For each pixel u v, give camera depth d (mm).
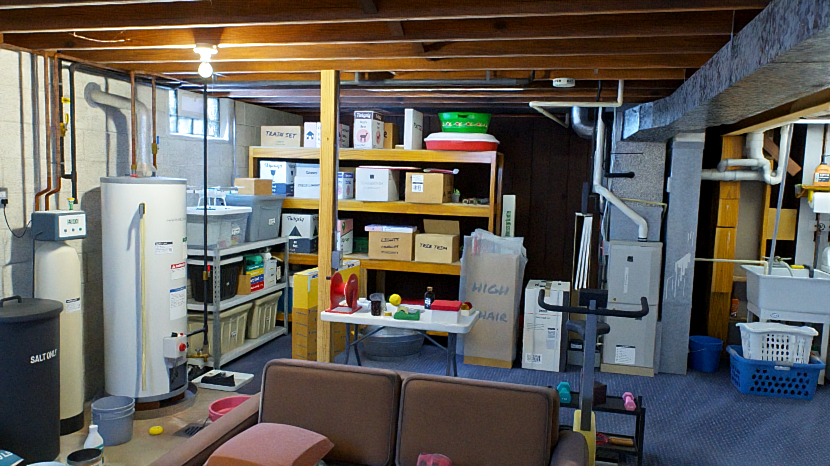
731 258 5617
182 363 4120
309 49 3528
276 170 5913
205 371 4754
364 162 7012
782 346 6122
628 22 2721
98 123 4134
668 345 5160
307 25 3091
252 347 5357
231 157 5733
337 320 3678
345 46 3474
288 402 2474
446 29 2921
